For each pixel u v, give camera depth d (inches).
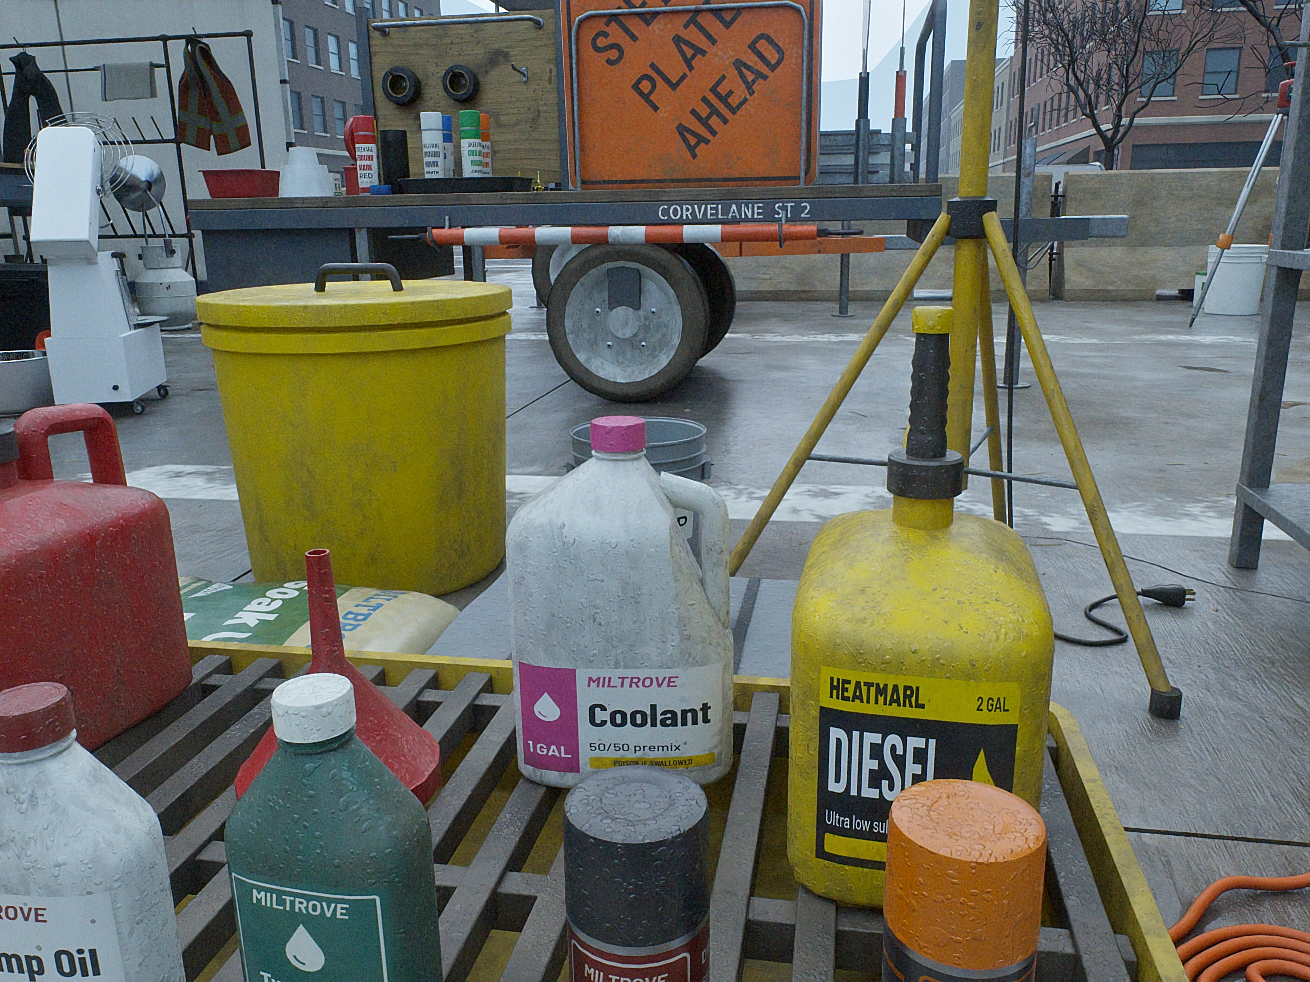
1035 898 16.45
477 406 64.46
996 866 15.92
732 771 40.20
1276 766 44.16
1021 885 16.12
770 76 118.64
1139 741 46.41
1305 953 32.82
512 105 141.59
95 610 34.98
